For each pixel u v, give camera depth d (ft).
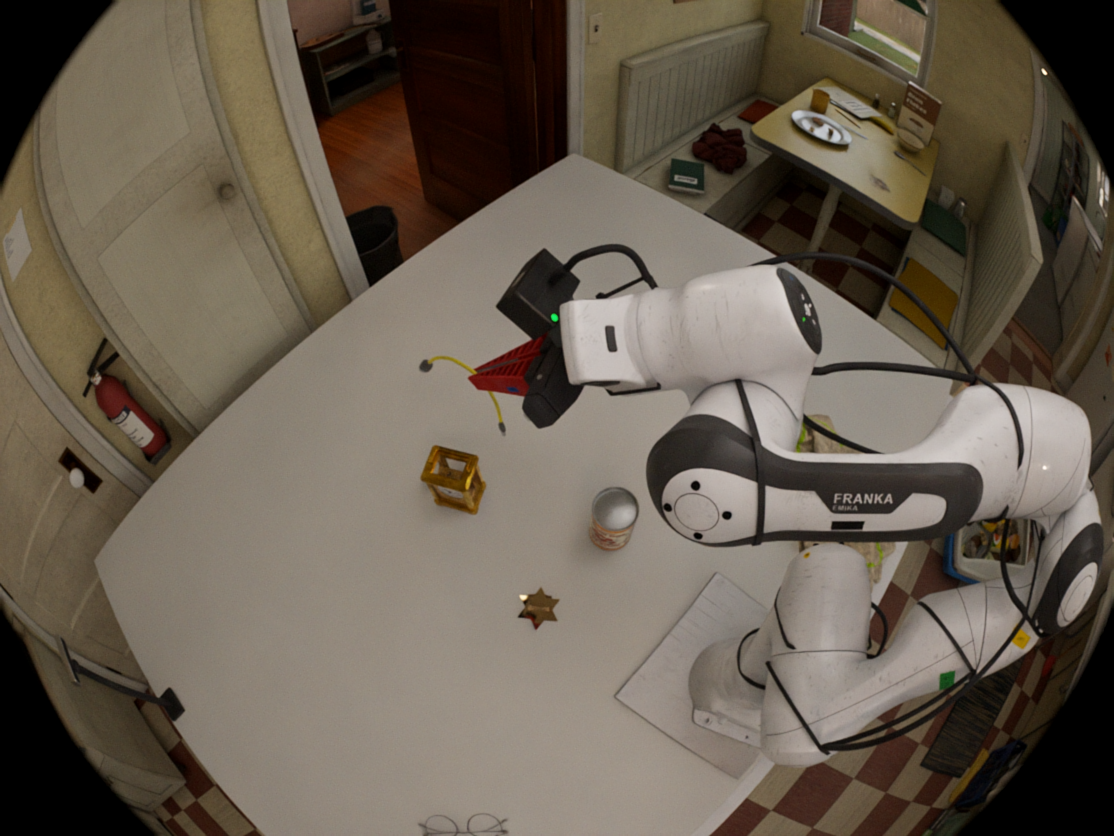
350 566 2.831
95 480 2.908
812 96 6.024
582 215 4.403
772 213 8.517
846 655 1.347
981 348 4.326
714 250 4.170
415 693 2.447
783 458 1.084
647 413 3.357
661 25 5.395
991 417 0.925
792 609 1.545
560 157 5.857
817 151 5.448
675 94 6.405
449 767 2.219
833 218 8.545
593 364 1.338
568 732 2.342
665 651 2.540
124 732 2.776
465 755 2.263
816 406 3.362
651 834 1.971
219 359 3.363
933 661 1.095
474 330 3.734
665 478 1.178
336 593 2.739
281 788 2.008
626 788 2.150
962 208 6.397
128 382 2.938
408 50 6.011
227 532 2.906
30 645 1.442
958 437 0.941
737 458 1.097
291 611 2.660
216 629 2.544
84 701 2.249
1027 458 0.841
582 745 2.300
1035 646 3.932
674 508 1.176
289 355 3.659
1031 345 7.018
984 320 4.437
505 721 2.377
